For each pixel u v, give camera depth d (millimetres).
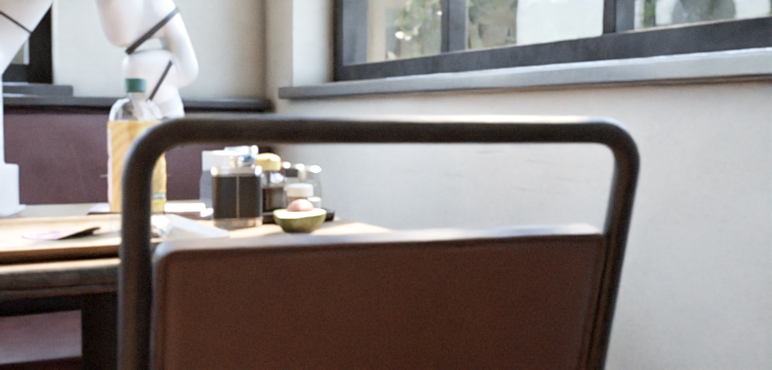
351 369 621
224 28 2357
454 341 642
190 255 560
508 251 635
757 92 1014
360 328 612
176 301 566
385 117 583
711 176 1075
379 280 607
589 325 680
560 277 655
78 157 2141
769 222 1004
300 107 2200
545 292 654
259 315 584
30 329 1939
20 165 2091
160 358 574
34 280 969
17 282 962
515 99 1419
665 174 1141
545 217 1360
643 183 1176
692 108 1099
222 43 2357
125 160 535
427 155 1665
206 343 579
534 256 643
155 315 570
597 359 693
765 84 1004
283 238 588
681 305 1123
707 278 1085
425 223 1678
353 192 1949
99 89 2232
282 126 556
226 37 2360
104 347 1340
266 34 2395
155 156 535
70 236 1207
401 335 625
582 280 664
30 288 970
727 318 1060
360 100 1907
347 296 602
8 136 2079
